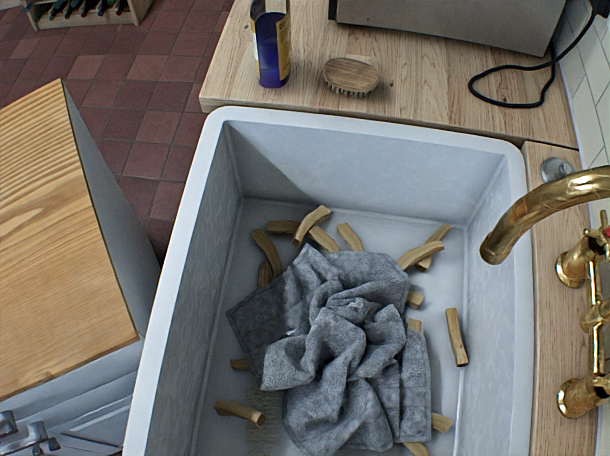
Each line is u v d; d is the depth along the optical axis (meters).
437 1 0.750
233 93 0.773
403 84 0.784
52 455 1.110
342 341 0.775
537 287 0.636
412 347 0.799
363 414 0.724
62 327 0.733
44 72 2.042
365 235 0.934
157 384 0.589
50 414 0.840
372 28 0.844
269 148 0.817
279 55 0.711
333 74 0.741
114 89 1.972
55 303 0.751
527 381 0.589
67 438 1.017
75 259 0.785
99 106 1.933
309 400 0.771
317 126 0.757
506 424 0.583
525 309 0.632
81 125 1.068
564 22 0.795
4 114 0.932
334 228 0.940
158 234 1.679
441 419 0.771
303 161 0.837
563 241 0.665
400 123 0.767
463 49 0.826
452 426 0.782
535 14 0.724
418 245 0.926
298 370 0.747
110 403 0.944
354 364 0.745
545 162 0.717
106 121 1.898
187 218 0.688
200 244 0.724
